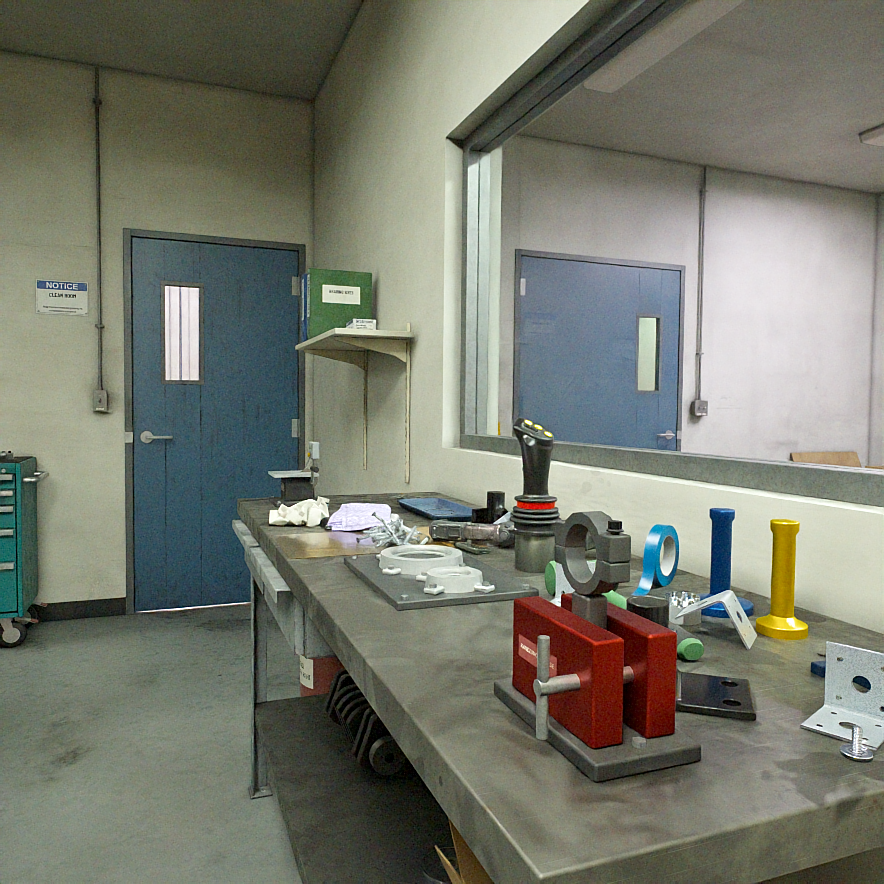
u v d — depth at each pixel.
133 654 3.441
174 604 4.184
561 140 4.930
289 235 4.327
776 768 0.569
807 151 5.090
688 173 5.353
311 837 1.537
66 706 2.841
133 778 2.299
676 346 5.383
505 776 0.552
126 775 2.317
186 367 16.163
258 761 2.240
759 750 0.599
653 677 0.581
